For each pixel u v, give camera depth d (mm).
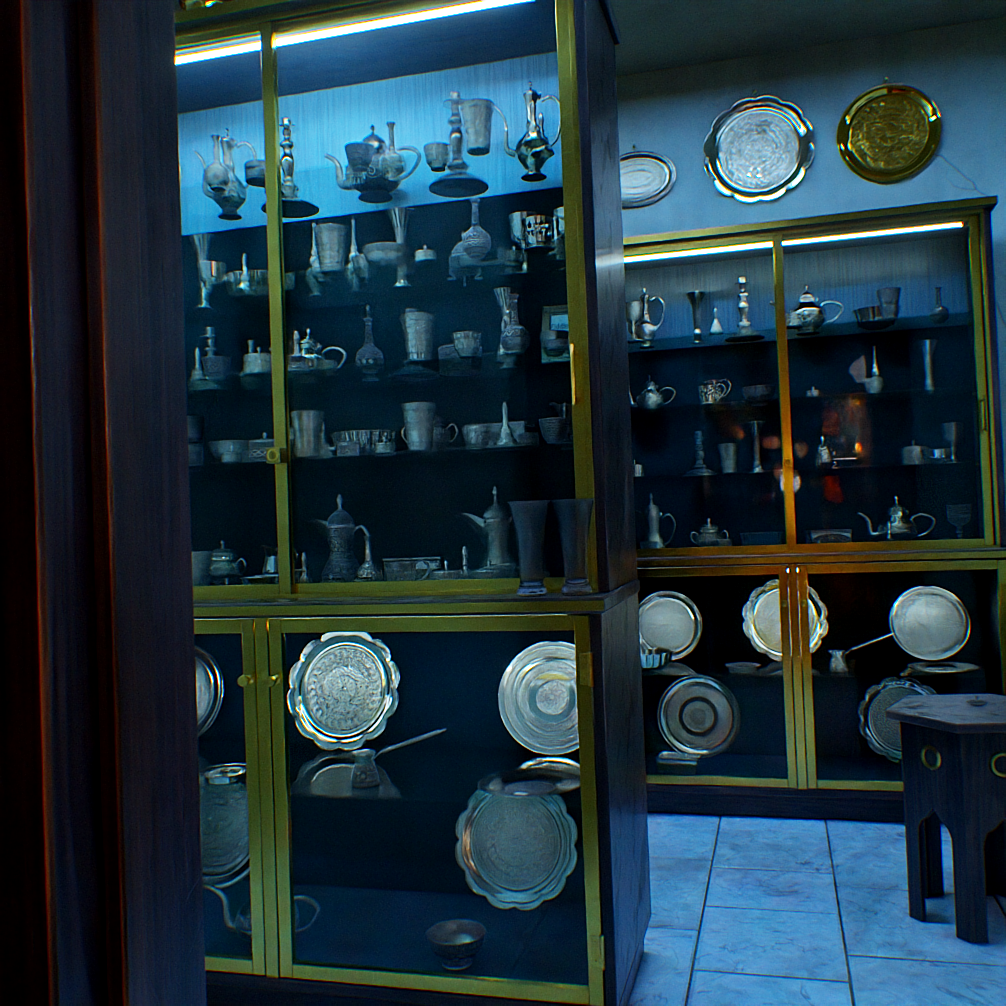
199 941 675
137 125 648
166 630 654
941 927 2357
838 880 2682
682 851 2958
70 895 557
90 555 585
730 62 3716
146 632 611
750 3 3313
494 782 2021
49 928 543
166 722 650
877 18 3449
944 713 2365
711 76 3734
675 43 3574
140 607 606
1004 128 3467
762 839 3037
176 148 690
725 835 3089
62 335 570
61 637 559
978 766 2269
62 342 570
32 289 551
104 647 584
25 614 549
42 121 562
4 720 552
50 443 557
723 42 3581
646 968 2204
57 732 552
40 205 558
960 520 3366
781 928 2386
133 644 598
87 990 567
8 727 551
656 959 2246
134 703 596
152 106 665
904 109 3549
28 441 549
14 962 548
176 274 683
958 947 2248
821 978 2131
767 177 3668
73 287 581
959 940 2283
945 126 3517
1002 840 2519
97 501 586
